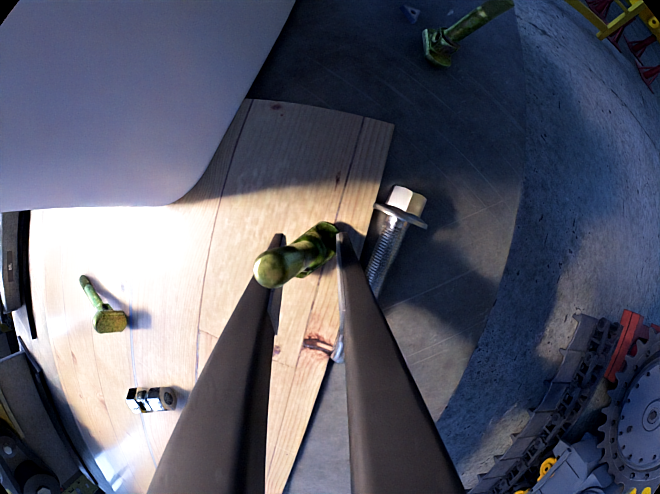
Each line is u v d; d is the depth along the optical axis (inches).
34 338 7.37
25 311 6.95
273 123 5.06
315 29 4.85
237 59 3.75
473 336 5.21
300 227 5.21
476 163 4.87
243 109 5.08
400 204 4.30
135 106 2.34
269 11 3.63
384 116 4.97
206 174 5.29
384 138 4.89
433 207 5.06
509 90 4.54
